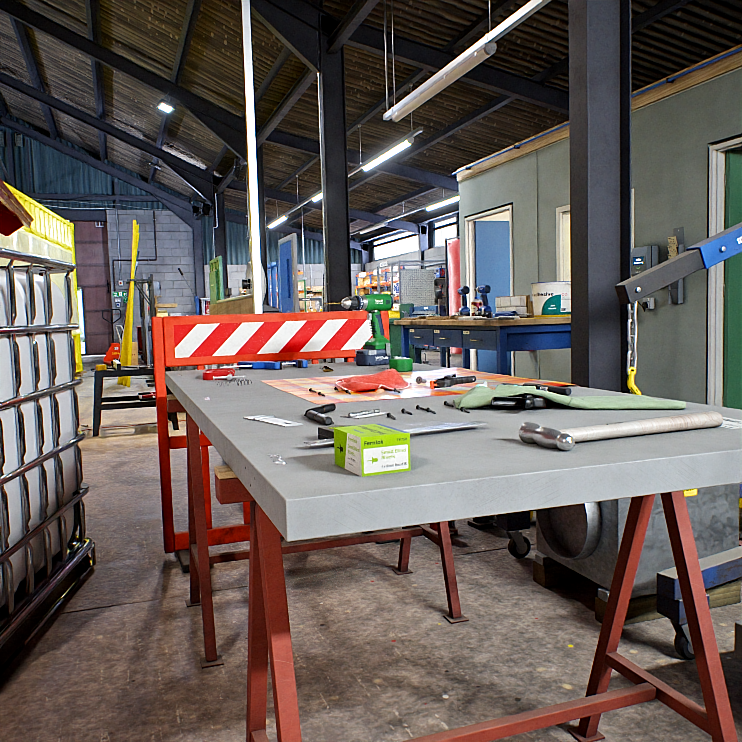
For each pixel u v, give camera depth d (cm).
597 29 355.9
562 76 867.8
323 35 772.2
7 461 218.1
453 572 235.0
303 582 269.0
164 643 221.8
